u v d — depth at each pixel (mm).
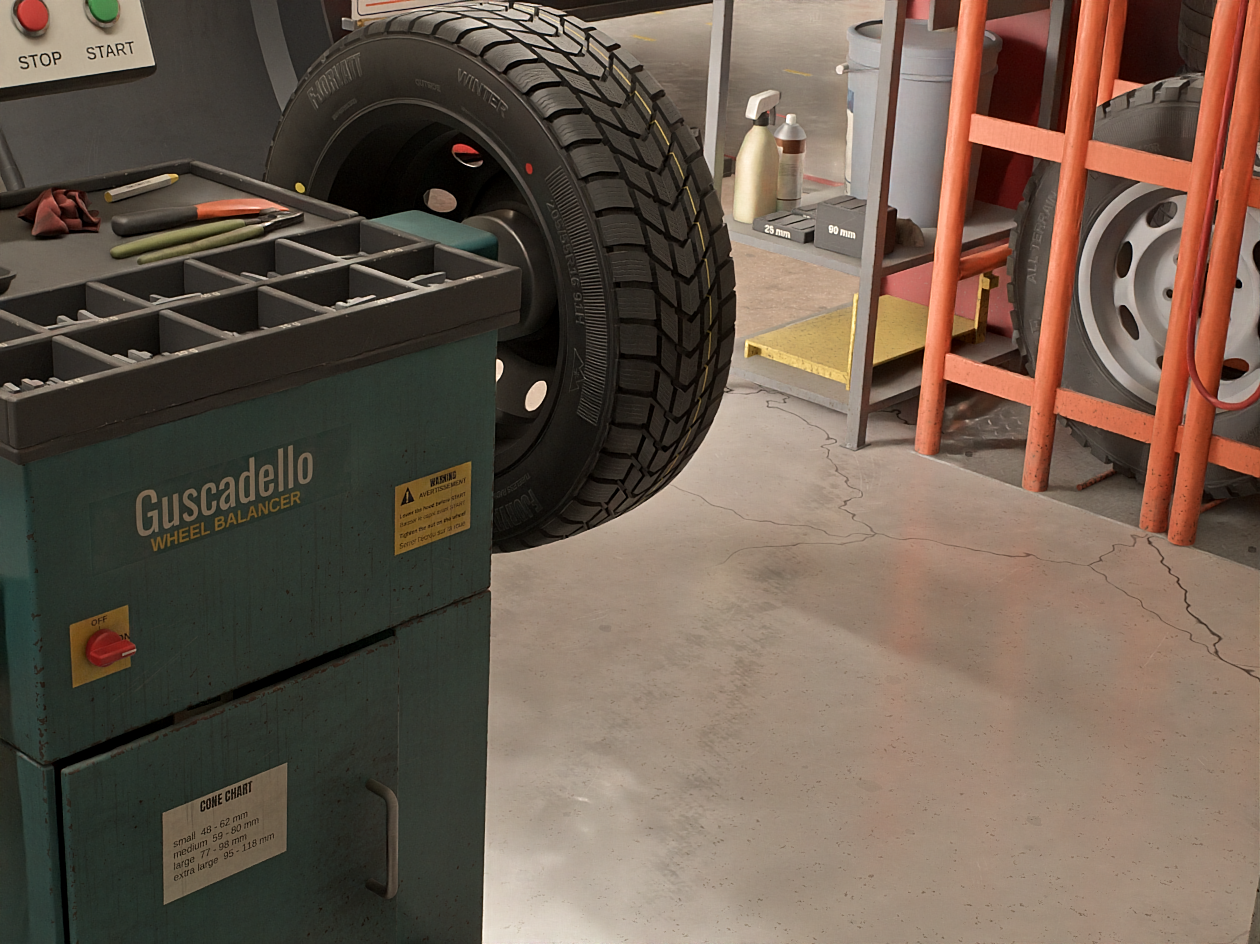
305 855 2249
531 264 2536
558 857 2882
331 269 2193
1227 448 3840
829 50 7926
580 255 2327
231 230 2325
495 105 2356
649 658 3422
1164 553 3894
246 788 2156
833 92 7278
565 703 3274
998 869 2906
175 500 1999
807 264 5437
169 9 3094
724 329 2434
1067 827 3014
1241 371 4430
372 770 2288
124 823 2051
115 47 2271
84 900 2041
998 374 4126
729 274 2427
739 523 3927
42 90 2216
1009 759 3181
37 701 1954
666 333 2360
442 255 2284
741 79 7397
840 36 8180
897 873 2885
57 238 2284
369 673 2241
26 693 1963
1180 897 2865
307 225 2372
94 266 2201
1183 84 3905
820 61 7737
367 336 2092
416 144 2607
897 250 4293
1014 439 4370
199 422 1994
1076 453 4315
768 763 3137
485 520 2325
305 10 3158
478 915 2512
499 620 3521
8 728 2001
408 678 2306
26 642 1940
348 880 2309
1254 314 3946
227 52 3162
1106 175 4027
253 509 2073
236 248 2246
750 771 3114
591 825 2959
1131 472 4164
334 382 2105
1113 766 3177
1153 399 4096
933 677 3409
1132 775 3155
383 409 2164
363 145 2565
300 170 2609
